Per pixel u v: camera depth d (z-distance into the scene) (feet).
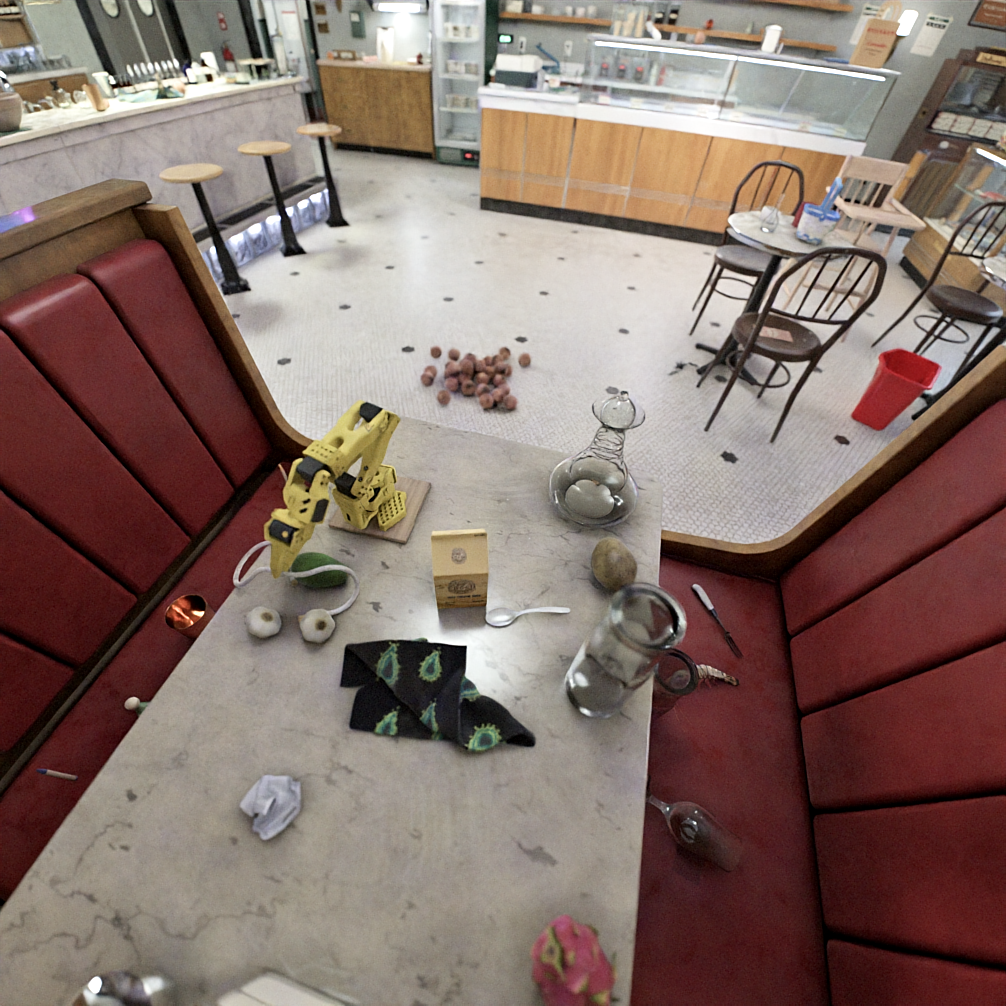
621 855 1.612
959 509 2.089
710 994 1.994
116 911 1.429
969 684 1.801
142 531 3.012
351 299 9.596
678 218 12.576
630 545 2.549
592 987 1.206
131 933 1.396
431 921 1.469
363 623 2.168
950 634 1.954
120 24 14.580
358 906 1.485
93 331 2.459
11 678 2.379
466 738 1.787
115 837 1.563
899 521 2.442
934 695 1.941
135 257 2.610
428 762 1.789
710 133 10.956
